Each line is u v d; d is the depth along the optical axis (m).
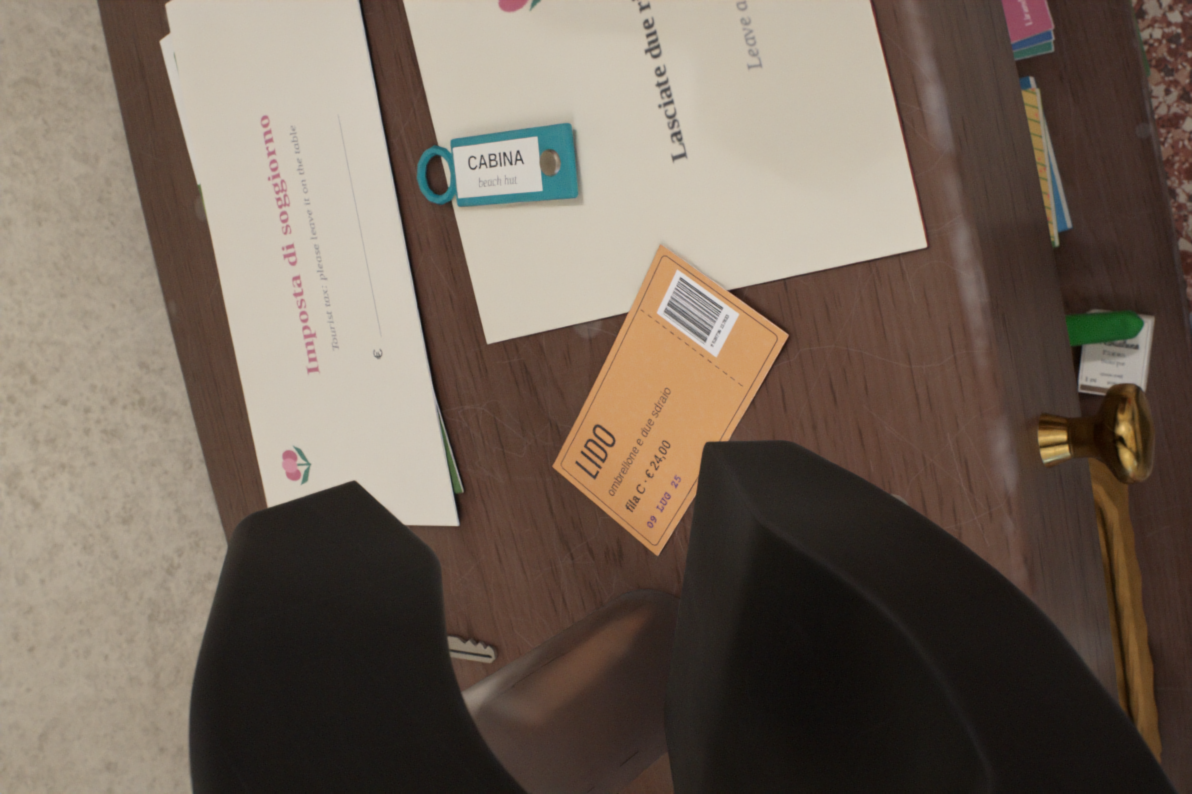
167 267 0.454
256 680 0.093
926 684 0.096
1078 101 0.726
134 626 0.443
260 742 0.085
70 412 0.430
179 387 0.472
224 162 0.401
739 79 0.265
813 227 0.262
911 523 0.120
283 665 0.095
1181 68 0.854
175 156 0.431
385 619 0.101
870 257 0.254
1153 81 0.871
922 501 0.263
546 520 0.345
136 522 0.449
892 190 0.247
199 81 0.399
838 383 0.270
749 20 0.259
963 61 0.291
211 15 0.386
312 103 0.364
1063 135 0.738
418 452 0.370
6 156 0.417
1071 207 0.747
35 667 0.406
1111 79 0.708
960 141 0.242
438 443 0.363
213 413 0.456
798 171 0.261
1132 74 0.698
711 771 0.144
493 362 0.344
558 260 0.315
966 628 0.100
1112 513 0.679
